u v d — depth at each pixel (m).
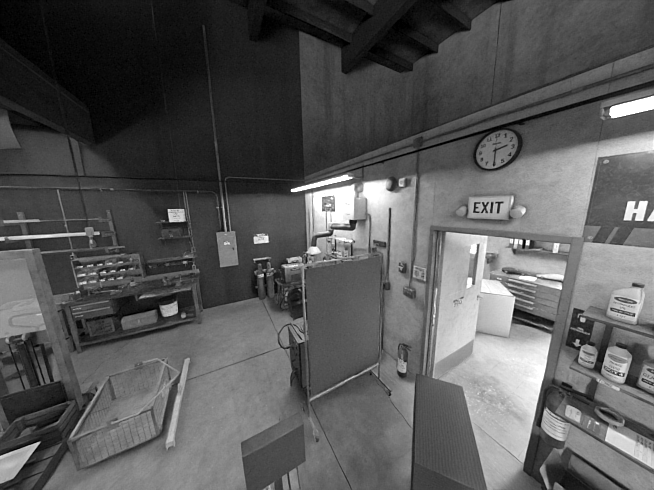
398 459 1.819
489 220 1.766
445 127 2.016
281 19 4.471
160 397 2.398
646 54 1.044
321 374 2.126
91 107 3.353
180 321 3.897
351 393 2.486
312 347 2.017
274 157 4.918
